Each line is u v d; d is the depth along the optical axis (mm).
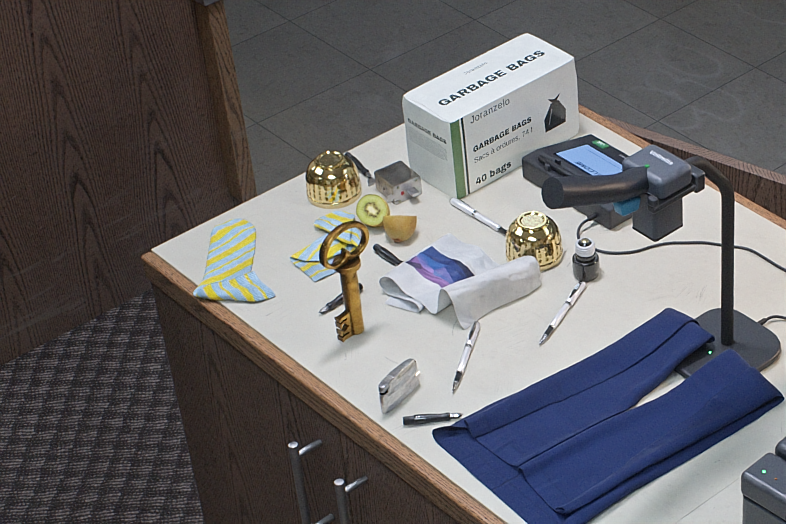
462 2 4616
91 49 3434
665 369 2356
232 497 2753
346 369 2393
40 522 3281
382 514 2396
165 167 3667
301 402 2423
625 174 2116
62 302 3635
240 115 3679
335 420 2357
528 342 2430
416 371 2354
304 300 2500
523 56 2720
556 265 2551
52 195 3513
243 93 4316
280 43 4481
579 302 2491
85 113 3485
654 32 4499
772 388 2325
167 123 3624
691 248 2577
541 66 2698
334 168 2637
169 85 3589
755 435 2292
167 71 3572
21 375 3578
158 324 3688
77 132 3491
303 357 2412
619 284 2519
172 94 3603
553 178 2043
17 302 3562
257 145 4156
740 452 2269
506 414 2303
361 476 2391
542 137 2736
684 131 4178
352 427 2330
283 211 2653
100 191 3584
